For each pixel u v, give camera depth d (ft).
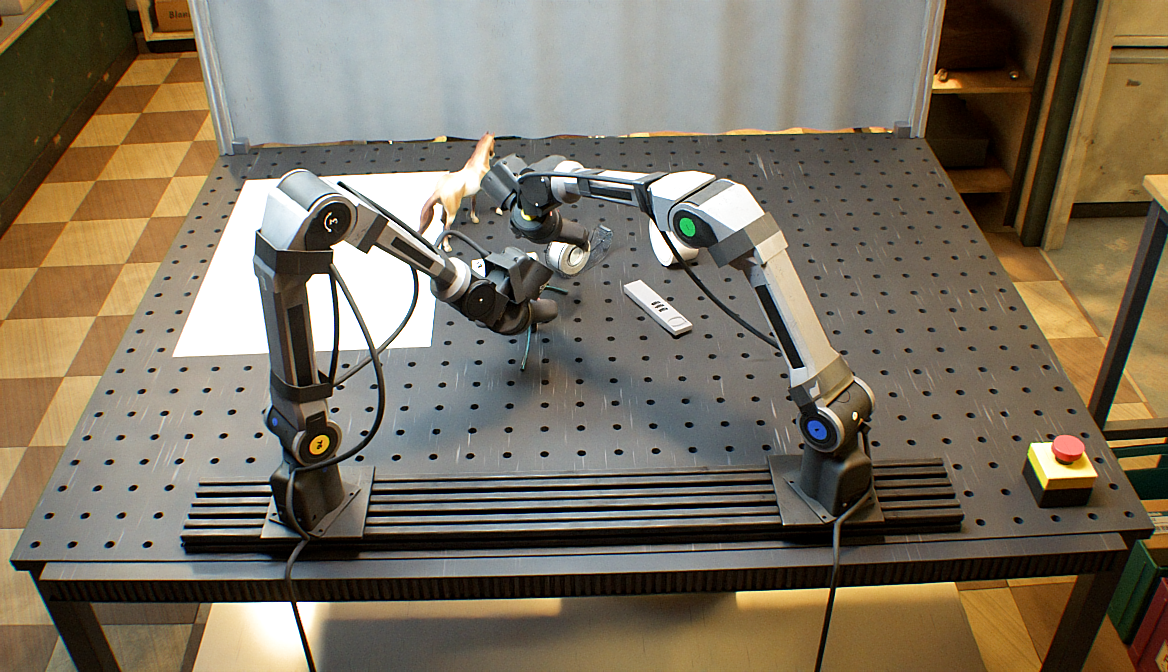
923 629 6.610
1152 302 10.741
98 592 4.397
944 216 6.578
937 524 4.462
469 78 7.252
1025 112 11.480
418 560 4.421
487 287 4.511
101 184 13.126
